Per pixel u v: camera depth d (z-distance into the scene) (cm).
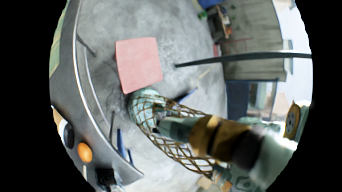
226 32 183.1
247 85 210.3
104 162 8.3
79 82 8.3
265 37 129.3
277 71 122.2
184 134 11.5
